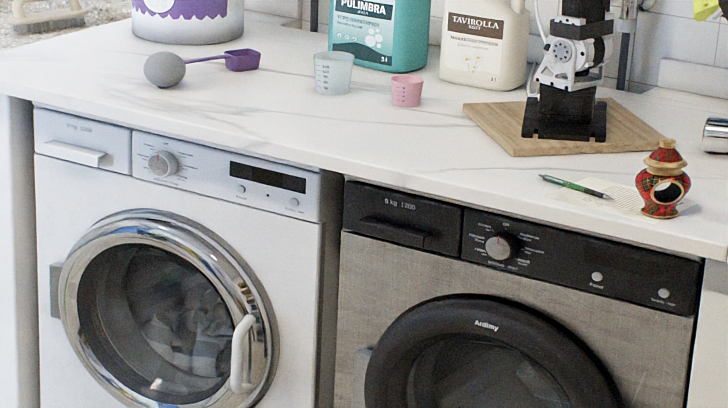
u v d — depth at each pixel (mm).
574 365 2876
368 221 3018
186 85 3277
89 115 3300
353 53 3427
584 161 2949
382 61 3393
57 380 3572
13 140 3387
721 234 2657
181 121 3080
